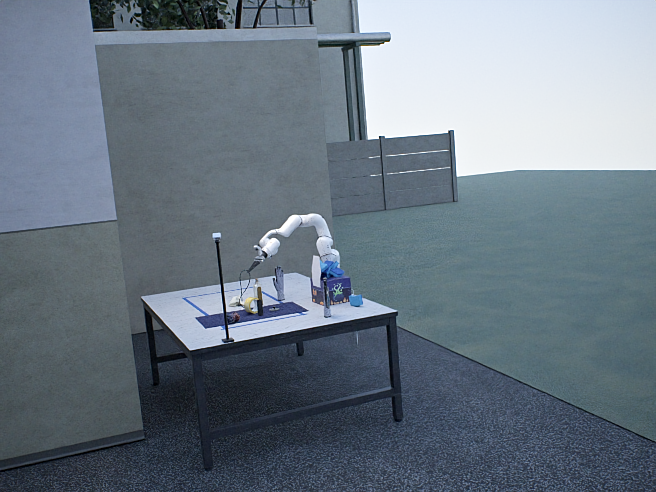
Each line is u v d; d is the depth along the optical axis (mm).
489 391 4895
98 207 4303
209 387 5476
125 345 4446
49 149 4169
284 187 7755
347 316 4377
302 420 4659
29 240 4180
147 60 7095
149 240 7283
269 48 7537
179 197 7350
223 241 7568
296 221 4980
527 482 3595
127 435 4505
